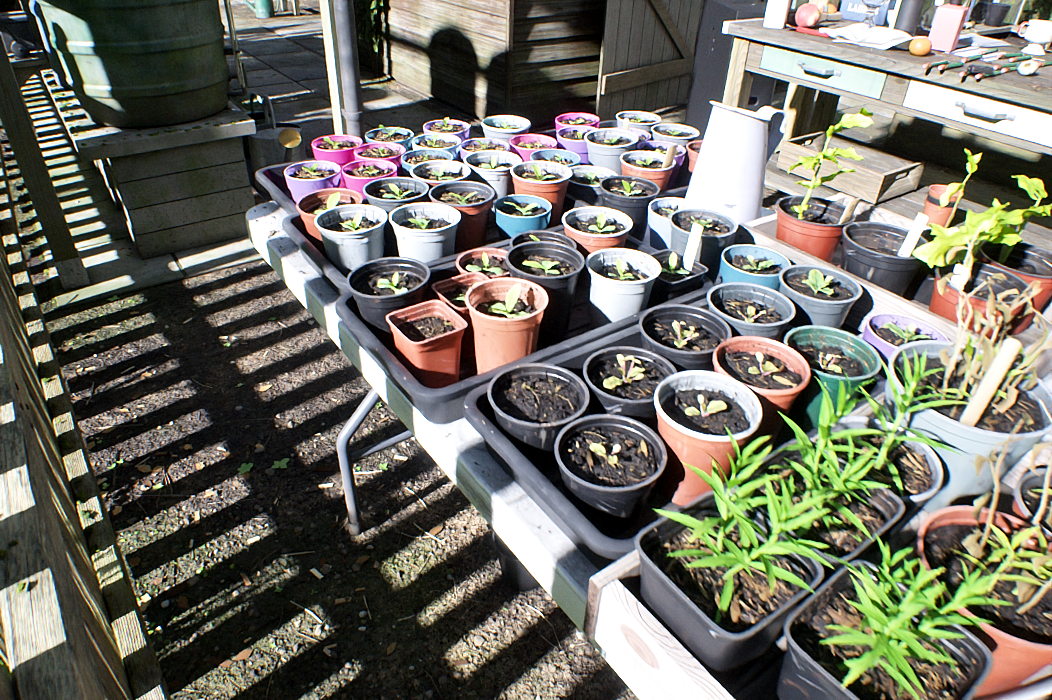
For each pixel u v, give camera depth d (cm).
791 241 88.5
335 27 240.7
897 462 52.5
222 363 199.4
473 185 96.8
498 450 58.0
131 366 197.0
